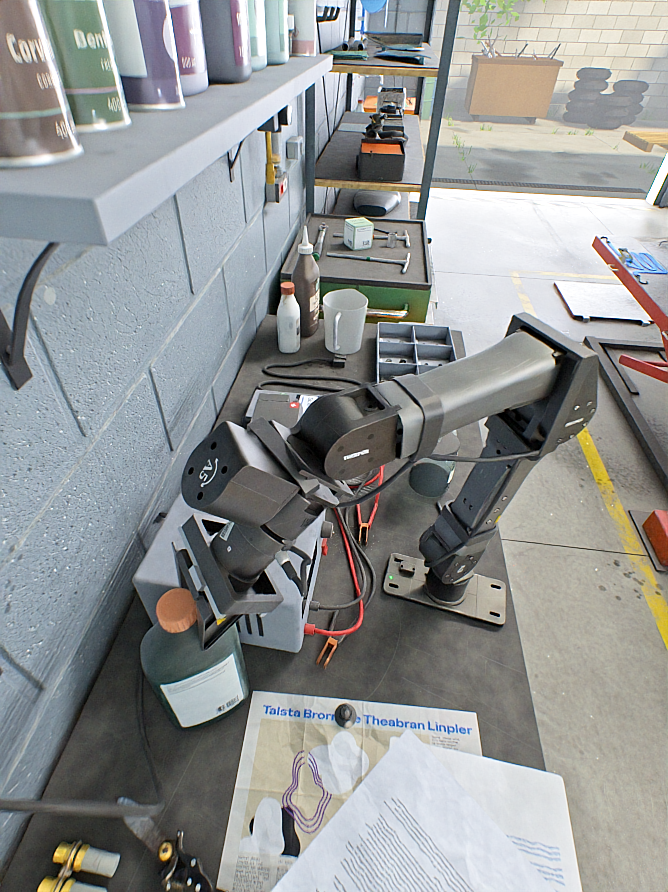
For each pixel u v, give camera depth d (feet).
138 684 2.054
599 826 4.107
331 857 1.670
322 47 6.730
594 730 4.649
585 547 6.250
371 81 16.524
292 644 2.088
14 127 0.791
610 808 4.202
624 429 8.092
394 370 3.846
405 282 4.661
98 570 2.074
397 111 9.324
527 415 1.643
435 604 2.355
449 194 18.486
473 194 18.574
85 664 2.056
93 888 1.570
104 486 2.050
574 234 15.409
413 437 1.307
